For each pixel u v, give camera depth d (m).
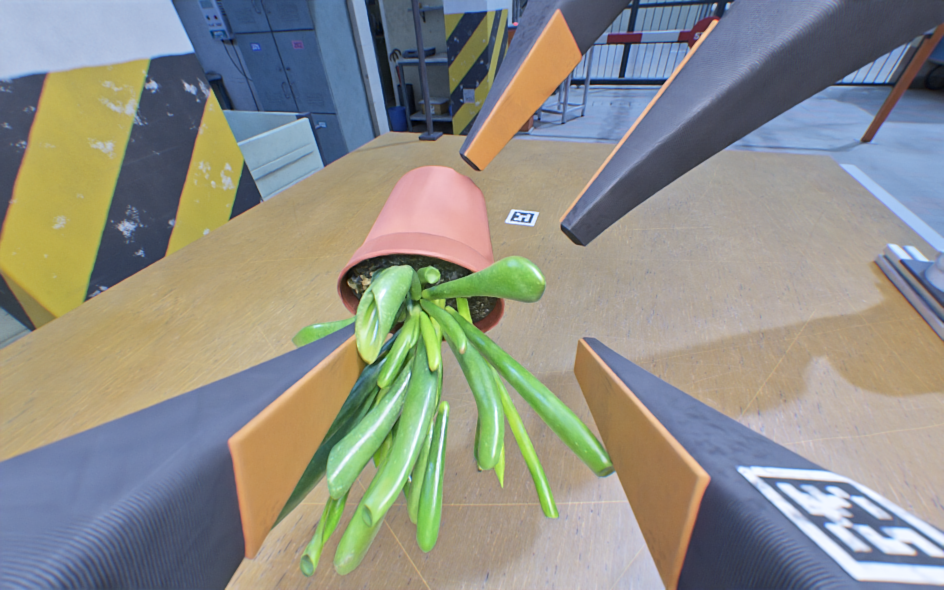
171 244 0.713
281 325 0.485
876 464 0.304
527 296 0.086
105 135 0.590
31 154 0.518
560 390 0.380
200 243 0.678
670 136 0.076
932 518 0.272
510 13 3.959
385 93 5.975
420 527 0.084
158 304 0.537
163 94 0.654
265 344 0.458
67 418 0.388
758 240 0.577
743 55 0.069
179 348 0.462
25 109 0.505
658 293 0.491
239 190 0.826
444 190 0.126
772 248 0.558
